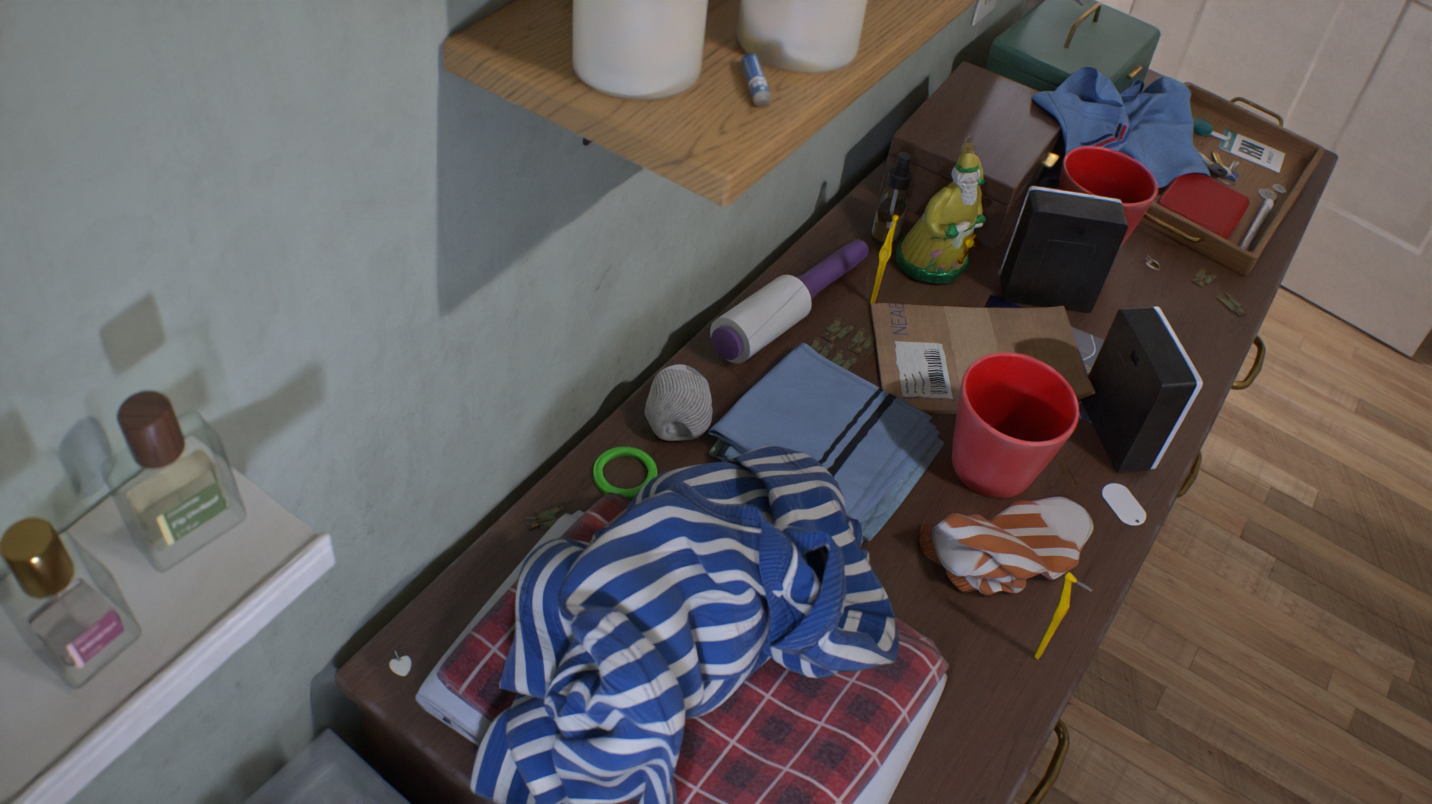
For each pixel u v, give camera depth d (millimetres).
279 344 686
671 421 1030
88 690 538
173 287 591
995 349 1166
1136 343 1022
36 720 524
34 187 490
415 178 719
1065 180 1236
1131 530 1031
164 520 563
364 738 1031
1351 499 2233
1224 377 1178
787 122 640
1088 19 1501
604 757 685
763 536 758
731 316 1095
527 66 658
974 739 879
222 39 540
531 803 756
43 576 495
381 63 643
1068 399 1009
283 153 613
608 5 603
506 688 764
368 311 745
